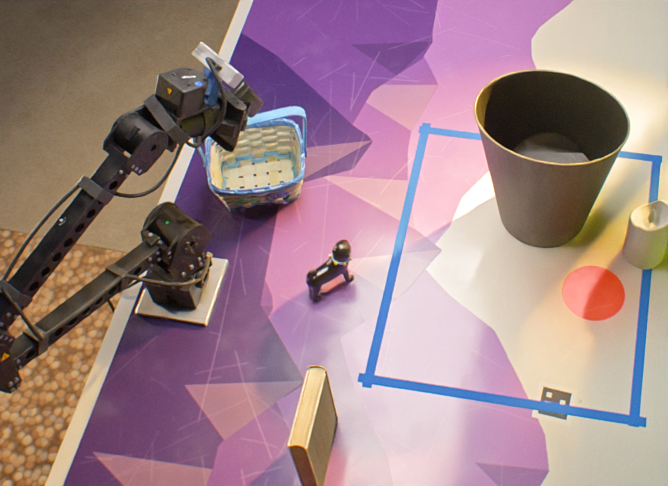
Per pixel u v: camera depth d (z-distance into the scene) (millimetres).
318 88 2304
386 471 1792
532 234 2010
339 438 1829
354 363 1912
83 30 3580
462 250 2048
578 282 1998
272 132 2122
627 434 1818
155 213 1888
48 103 3391
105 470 1807
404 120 2244
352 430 1837
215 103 1778
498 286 1998
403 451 1812
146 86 3422
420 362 1909
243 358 1924
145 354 1935
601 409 1846
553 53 2344
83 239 3078
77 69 3475
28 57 3513
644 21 2394
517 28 2393
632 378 1879
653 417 1835
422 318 1962
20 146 3290
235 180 2151
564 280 2002
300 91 2300
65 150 3276
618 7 2423
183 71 1724
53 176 3217
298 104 2278
